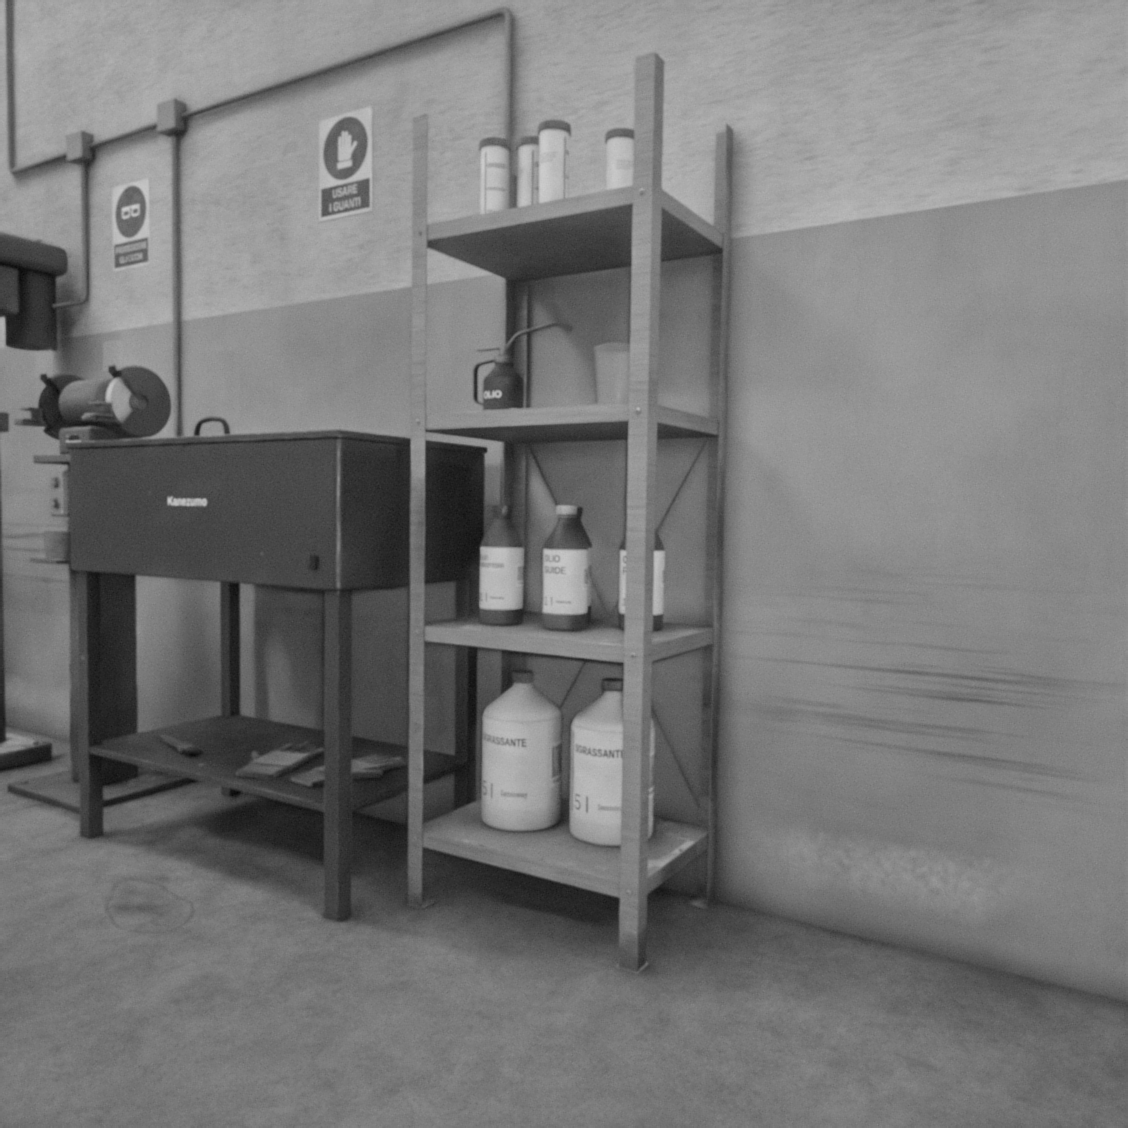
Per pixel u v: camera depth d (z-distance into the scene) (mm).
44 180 2948
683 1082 1244
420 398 1730
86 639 2097
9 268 2709
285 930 1676
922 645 1614
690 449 1828
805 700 1726
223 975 1510
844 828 1697
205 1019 1379
